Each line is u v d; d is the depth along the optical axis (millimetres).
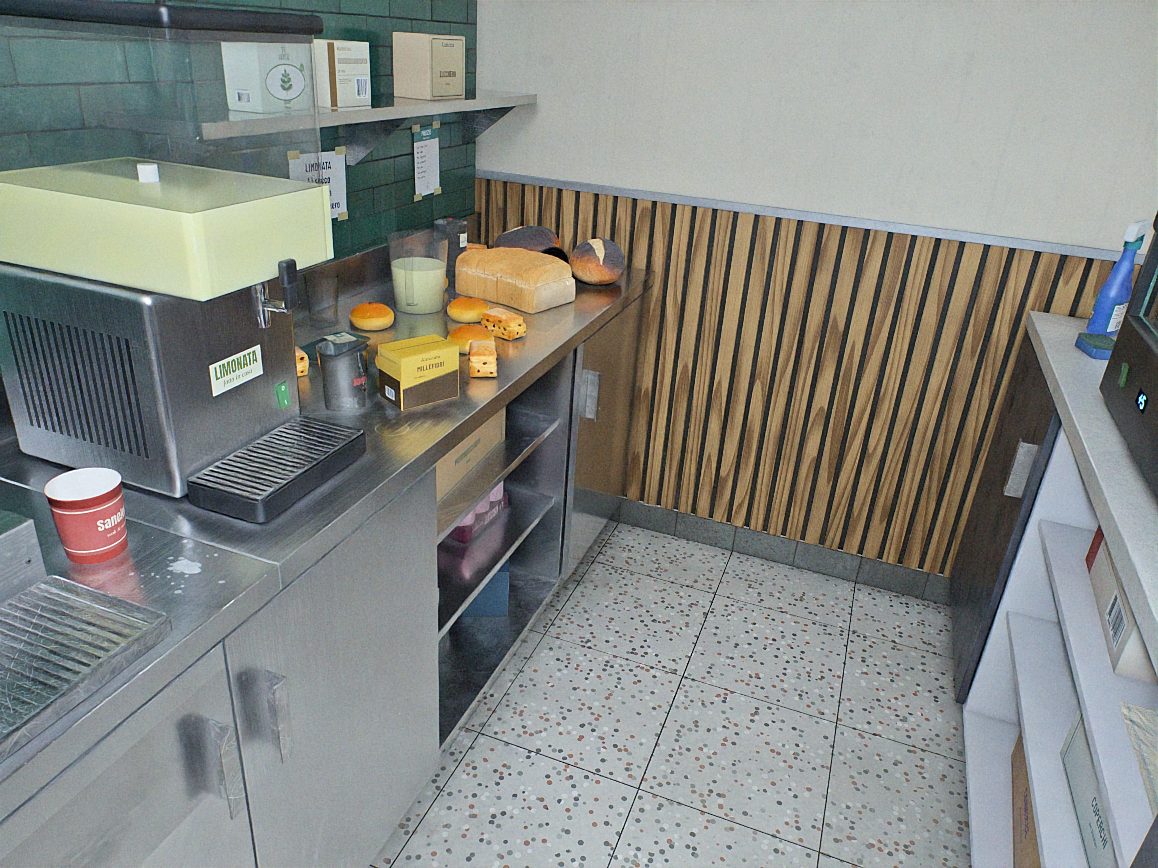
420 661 1503
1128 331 1515
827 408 2485
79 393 1120
